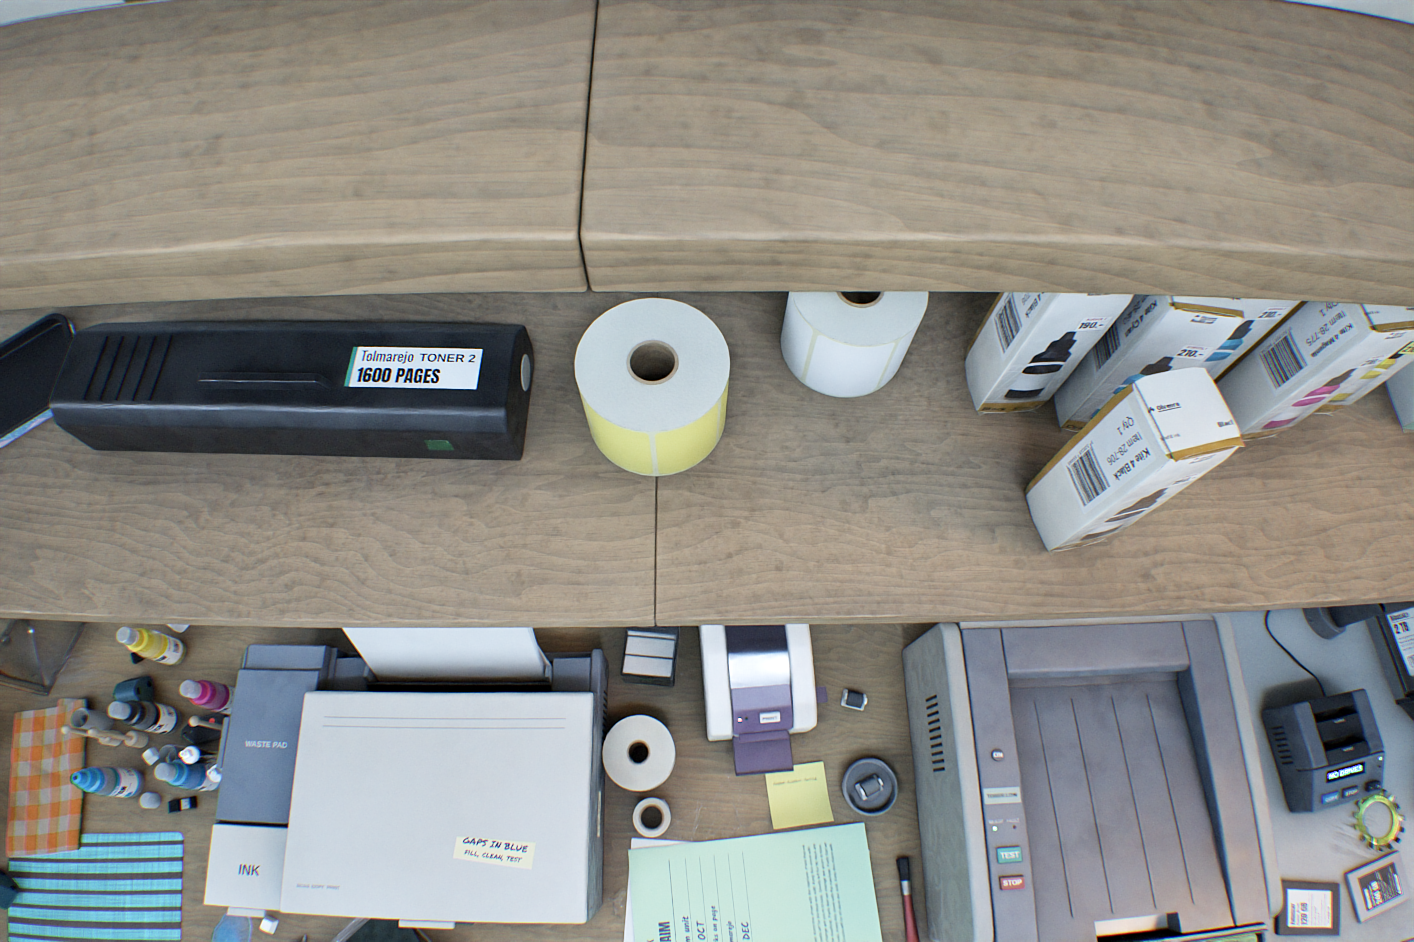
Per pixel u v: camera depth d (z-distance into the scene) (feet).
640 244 0.475
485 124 0.505
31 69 0.536
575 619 1.425
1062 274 0.507
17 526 1.469
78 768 3.141
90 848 3.042
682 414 1.373
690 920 3.027
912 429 1.596
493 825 2.689
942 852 2.858
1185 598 1.458
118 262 0.470
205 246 0.464
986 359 1.527
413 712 2.834
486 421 1.416
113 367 1.429
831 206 0.481
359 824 2.675
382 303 1.698
